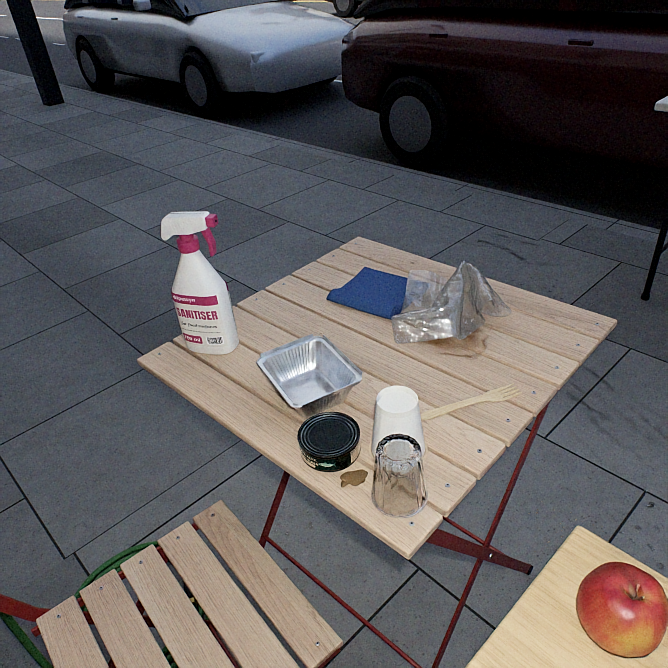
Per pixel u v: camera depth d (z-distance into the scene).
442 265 1.192
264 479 1.687
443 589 1.363
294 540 1.507
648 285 2.258
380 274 1.165
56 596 1.429
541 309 1.030
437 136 3.792
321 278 1.188
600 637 0.448
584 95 3.006
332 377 0.901
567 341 0.946
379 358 0.949
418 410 0.725
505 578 1.373
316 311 1.086
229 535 1.003
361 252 1.271
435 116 3.733
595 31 2.975
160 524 1.584
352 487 0.732
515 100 3.295
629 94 2.849
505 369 0.900
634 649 0.436
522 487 1.589
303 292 1.146
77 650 0.857
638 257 2.581
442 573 1.397
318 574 1.421
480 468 0.740
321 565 1.441
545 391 0.851
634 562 0.532
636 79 2.803
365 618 1.320
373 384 0.895
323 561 1.450
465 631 1.278
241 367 0.958
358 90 4.177
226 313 0.956
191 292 0.923
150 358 1.001
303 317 1.070
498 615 1.302
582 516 1.497
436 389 0.874
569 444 1.704
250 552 0.972
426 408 0.841
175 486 1.692
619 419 1.771
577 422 1.775
